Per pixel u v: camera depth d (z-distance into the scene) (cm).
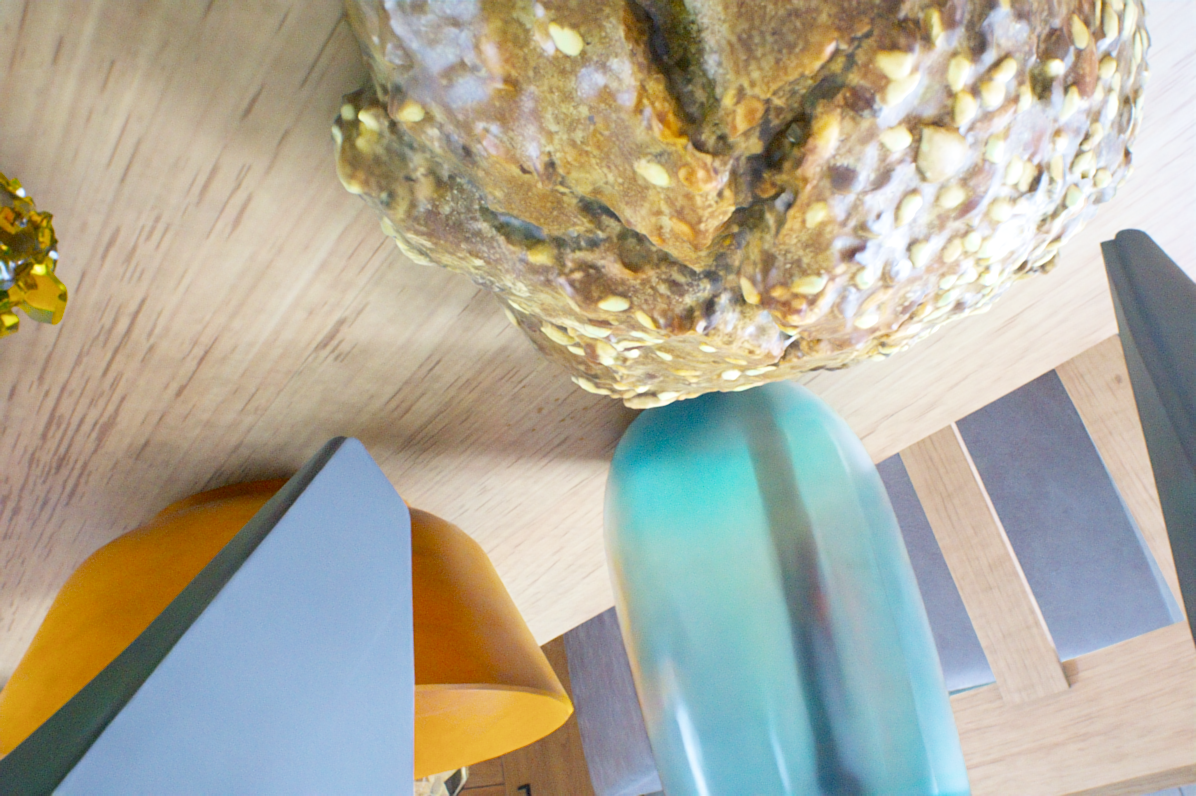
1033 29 9.5
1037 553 118.3
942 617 110.7
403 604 9.6
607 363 14.1
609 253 11.2
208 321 16.1
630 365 14.3
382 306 16.7
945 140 9.6
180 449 19.8
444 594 19.9
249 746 7.7
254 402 18.7
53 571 24.0
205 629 7.6
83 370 16.6
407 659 9.5
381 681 9.1
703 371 14.5
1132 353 5.6
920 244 10.9
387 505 9.7
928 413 26.3
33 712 16.7
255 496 20.9
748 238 10.7
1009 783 54.2
